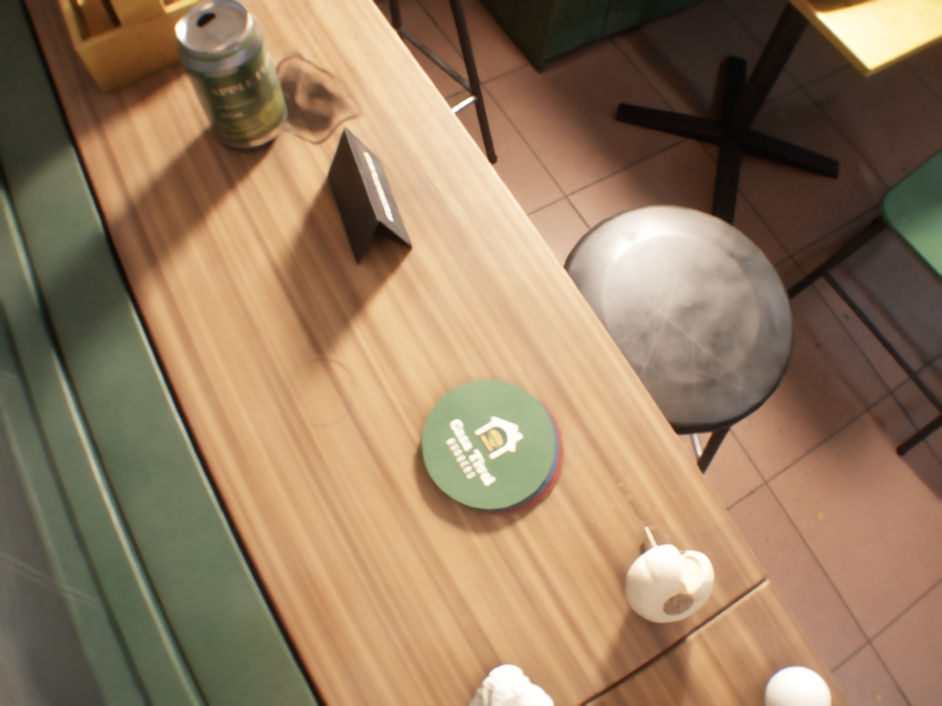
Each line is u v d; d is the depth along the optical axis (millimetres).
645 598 437
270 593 467
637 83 1837
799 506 1459
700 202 1713
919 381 1350
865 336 1608
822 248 1686
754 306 866
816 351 1588
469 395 515
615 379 532
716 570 485
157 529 478
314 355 528
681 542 492
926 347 1606
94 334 527
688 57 1883
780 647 468
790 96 1855
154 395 512
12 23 639
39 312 520
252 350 527
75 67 619
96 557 458
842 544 1433
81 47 553
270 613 465
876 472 1492
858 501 1467
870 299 1643
